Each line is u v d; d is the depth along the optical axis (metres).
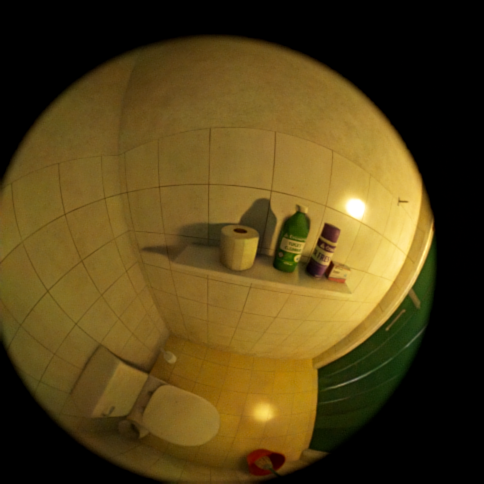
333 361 0.591
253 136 0.248
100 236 0.419
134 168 0.387
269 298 0.560
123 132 0.286
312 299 0.490
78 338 0.289
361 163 0.134
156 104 0.207
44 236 0.161
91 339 0.361
